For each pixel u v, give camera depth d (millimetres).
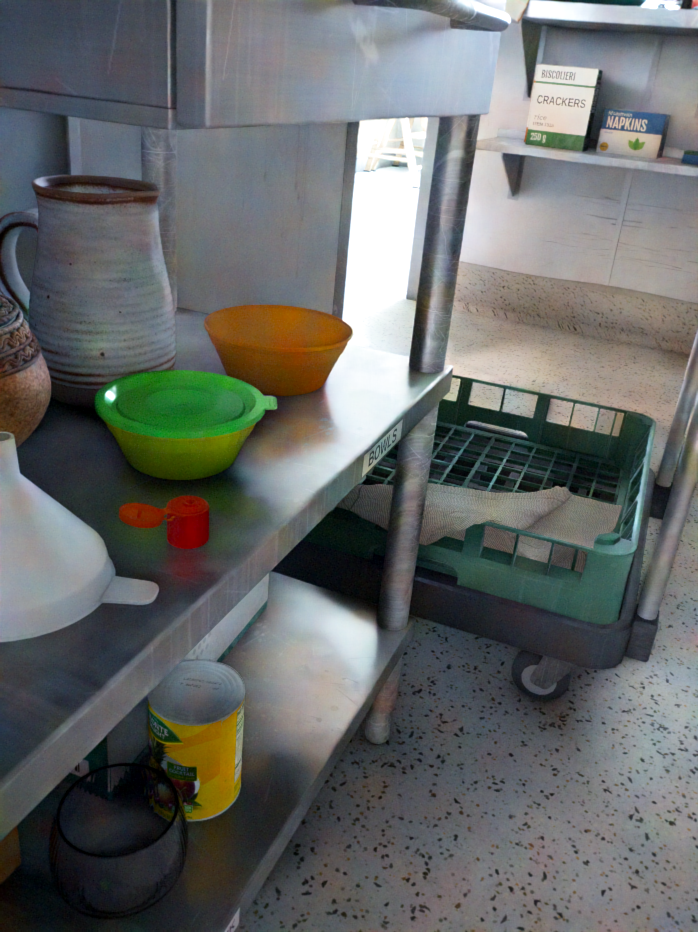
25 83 339
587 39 2449
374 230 4124
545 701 1095
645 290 2635
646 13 2095
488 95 656
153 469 544
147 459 538
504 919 807
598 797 956
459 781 959
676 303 2609
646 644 997
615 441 1383
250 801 695
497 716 1062
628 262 2624
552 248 2700
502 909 817
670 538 949
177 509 472
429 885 833
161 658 410
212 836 661
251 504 532
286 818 683
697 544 1516
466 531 1001
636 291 2643
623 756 1018
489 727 1043
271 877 826
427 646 1178
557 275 2724
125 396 567
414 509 859
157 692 657
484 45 614
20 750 334
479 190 2724
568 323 2760
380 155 5730
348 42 408
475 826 904
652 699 1118
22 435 527
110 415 527
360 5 410
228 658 856
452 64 558
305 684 831
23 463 556
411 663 1141
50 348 626
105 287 608
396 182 5912
